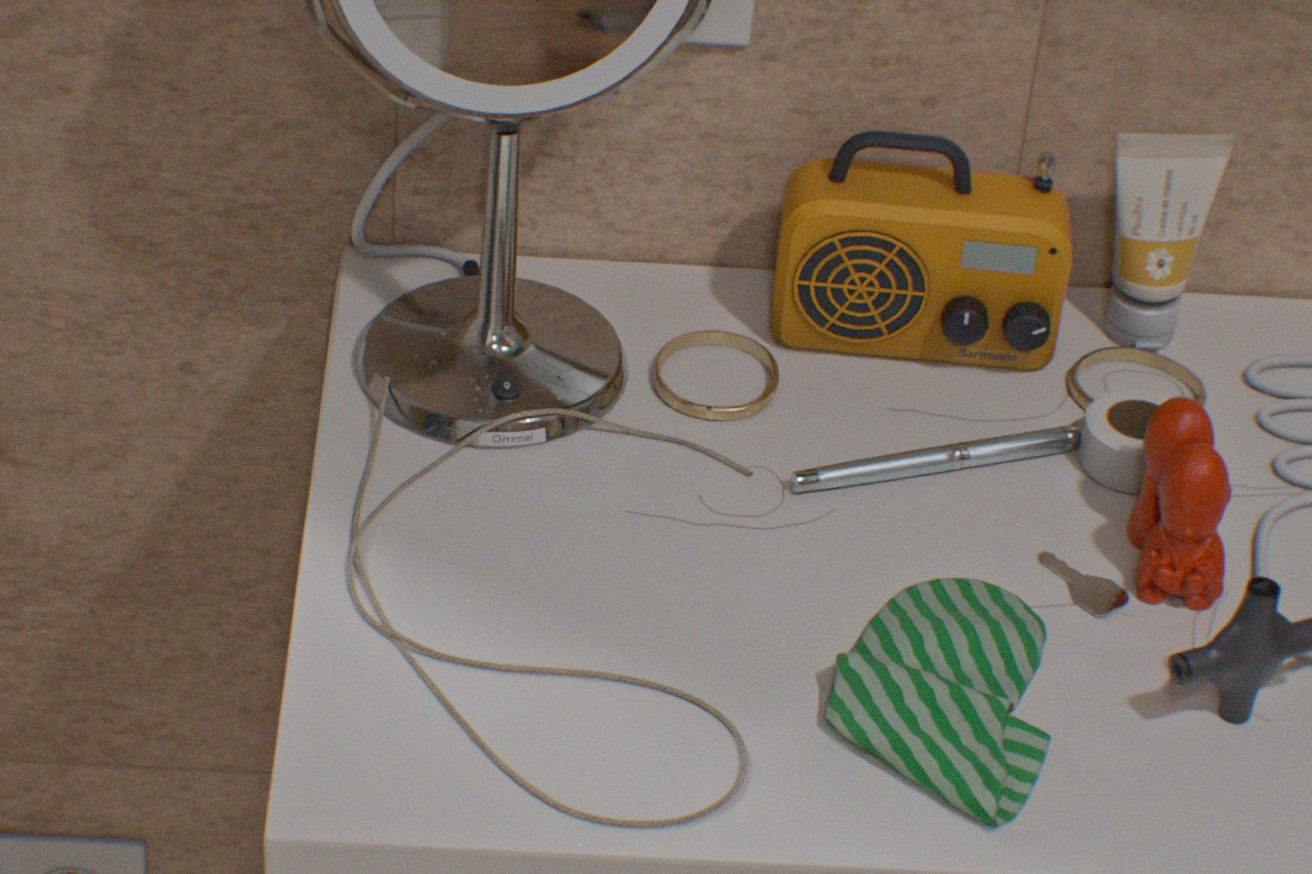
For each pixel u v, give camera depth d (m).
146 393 1.715
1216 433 1.576
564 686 1.402
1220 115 1.612
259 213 1.648
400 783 1.349
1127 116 1.613
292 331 1.691
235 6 1.577
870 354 1.604
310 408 1.721
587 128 1.618
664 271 1.655
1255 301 1.668
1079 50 1.591
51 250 1.662
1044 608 1.464
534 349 1.558
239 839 1.907
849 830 1.344
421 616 1.432
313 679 1.396
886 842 1.340
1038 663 1.430
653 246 1.659
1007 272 1.568
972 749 1.367
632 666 1.415
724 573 1.469
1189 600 1.467
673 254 1.662
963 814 1.356
